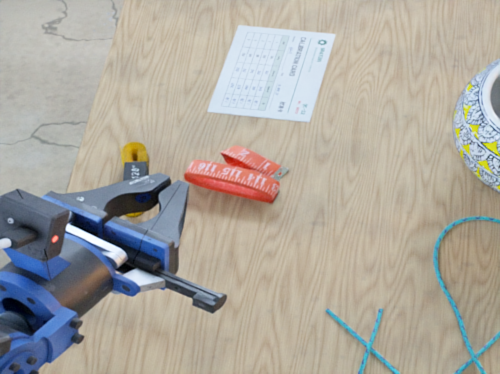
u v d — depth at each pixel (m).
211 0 1.462
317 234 1.241
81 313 0.739
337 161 1.298
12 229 0.683
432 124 1.323
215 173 1.260
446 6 1.433
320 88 1.364
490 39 1.396
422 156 1.296
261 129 1.332
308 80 1.371
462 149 1.199
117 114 1.357
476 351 1.147
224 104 1.356
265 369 1.148
